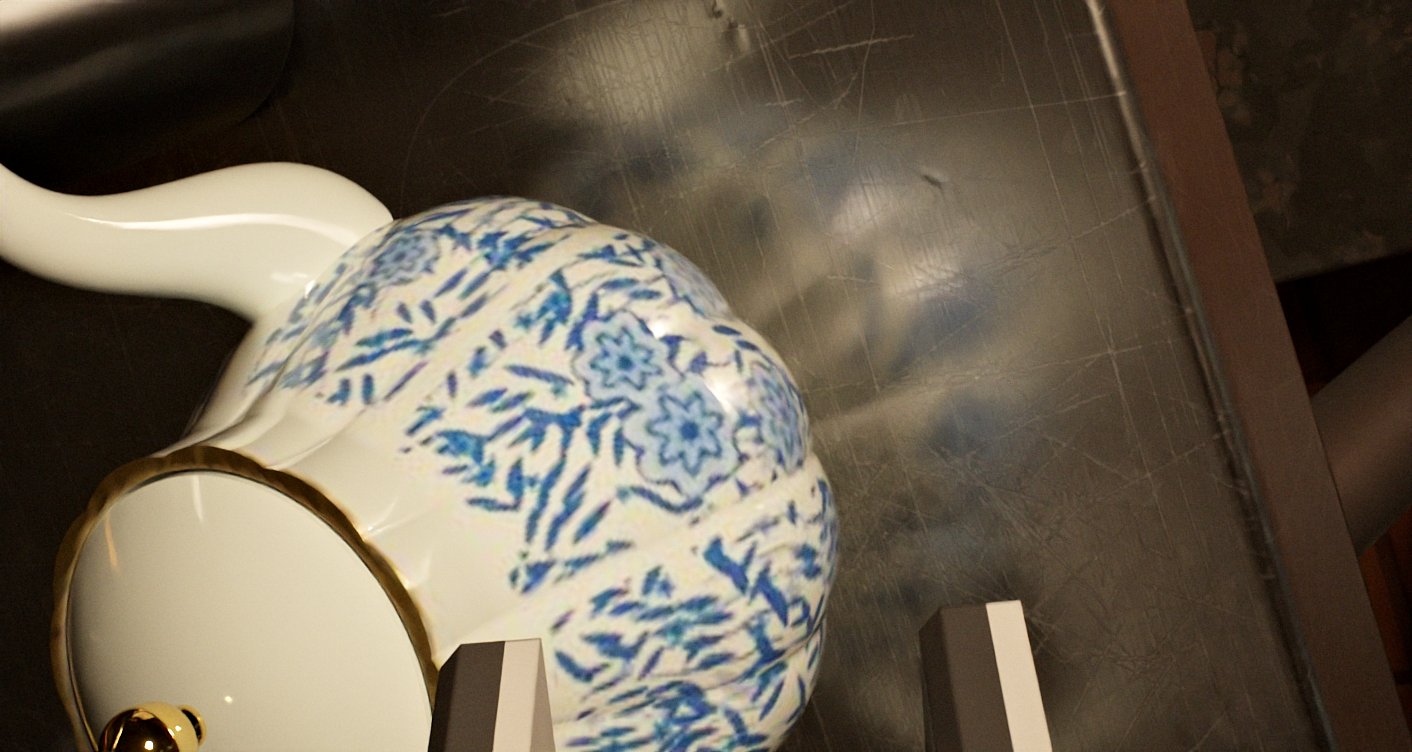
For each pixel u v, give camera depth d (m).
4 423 0.858
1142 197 0.673
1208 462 0.682
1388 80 1.316
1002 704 0.267
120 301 0.825
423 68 0.757
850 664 0.742
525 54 0.741
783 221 0.719
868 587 0.734
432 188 0.765
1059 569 0.707
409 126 0.763
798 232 0.717
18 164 0.697
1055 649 0.713
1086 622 0.707
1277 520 0.684
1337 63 1.326
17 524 0.866
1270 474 0.686
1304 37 1.330
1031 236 0.688
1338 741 0.689
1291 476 0.694
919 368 0.711
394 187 0.770
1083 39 0.670
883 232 0.706
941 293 0.703
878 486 0.725
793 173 0.714
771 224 0.720
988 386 0.704
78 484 0.850
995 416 0.705
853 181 0.707
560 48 0.736
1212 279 0.682
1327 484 0.709
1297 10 1.328
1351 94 1.326
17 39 0.685
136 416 0.833
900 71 0.693
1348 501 0.838
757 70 0.711
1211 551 0.687
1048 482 0.703
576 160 0.742
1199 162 0.688
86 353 0.836
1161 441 0.686
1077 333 0.689
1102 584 0.703
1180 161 0.681
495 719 0.272
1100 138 0.674
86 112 0.709
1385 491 0.859
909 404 0.715
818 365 0.724
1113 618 0.704
